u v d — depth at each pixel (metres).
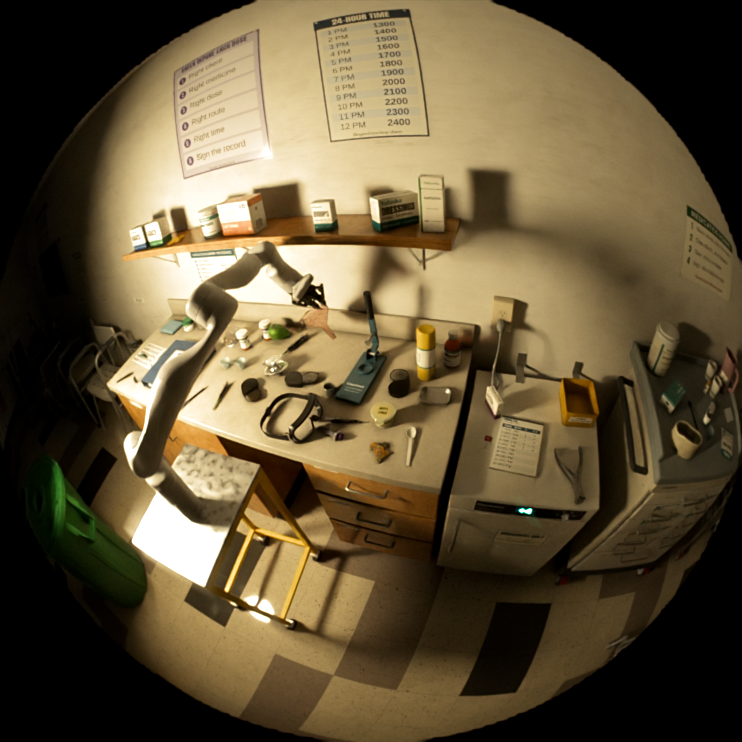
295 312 1.509
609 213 0.826
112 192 1.363
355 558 1.601
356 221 1.083
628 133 0.590
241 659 1.097
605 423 1.357
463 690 0.914
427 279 1.235
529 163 0.840
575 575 1.176
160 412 0.693
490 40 0.564
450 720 0.715
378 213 0.947
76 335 2.829
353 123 0.924
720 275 0.654
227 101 0.929
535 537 1.013
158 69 0.753
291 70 0.811
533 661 0.956
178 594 1.372
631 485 0.864
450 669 1.047
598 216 0.852
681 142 0.388
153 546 0.800
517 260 1.069
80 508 1.026
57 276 2.089
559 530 0.945
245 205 1.051
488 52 0.609
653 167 0.618
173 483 0.802
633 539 0.894
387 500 1.102
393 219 0.976
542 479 0.940
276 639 1.231
